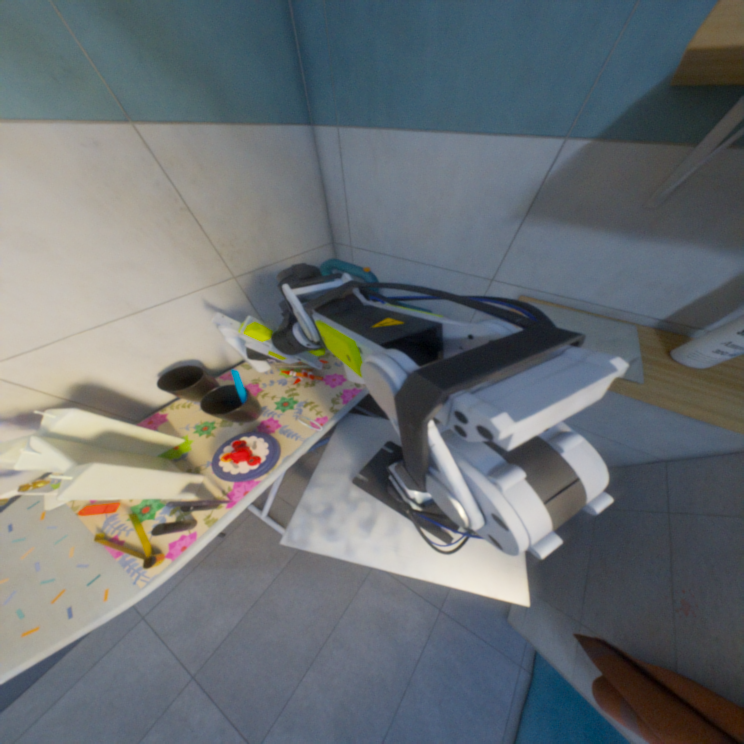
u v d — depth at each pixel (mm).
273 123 402
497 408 68
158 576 324
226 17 302
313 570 938
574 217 375
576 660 590
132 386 466
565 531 884
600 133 299
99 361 402
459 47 298
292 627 832
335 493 437
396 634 827
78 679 745
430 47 309
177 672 759
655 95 262
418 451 105
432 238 512
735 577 451
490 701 737
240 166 399
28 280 299
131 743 672
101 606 303
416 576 361
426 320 160
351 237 612
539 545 97
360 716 712
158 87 292
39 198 273
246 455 383
